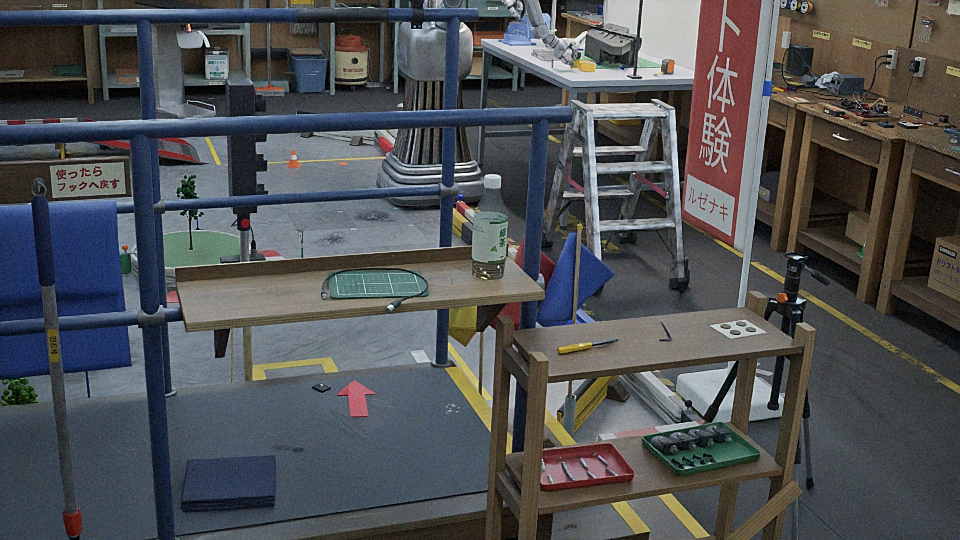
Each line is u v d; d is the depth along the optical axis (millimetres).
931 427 3773
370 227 5551
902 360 4297
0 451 2486
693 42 5796
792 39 6175
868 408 3891
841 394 3989
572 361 2059
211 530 2241
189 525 2252
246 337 3039
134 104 7977
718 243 5562
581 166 6867
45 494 2331
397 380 2930
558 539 2530
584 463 2239
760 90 3532
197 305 1929
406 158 5836
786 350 2164
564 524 2589
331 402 2794
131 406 2722
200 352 4081
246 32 8246
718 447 2337
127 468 2448
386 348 4192
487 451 2598
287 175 6379
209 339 4194
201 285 2019
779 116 5365
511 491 2175
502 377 2171
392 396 2841
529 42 6366
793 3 6052
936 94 5139
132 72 8406
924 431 3743
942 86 5097
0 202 1814
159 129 1881
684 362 2089
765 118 3522
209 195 5943
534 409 2009
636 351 2115
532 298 2067
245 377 3085
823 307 4795
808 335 2166
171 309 2010
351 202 5937
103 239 2583
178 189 4738
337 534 2263
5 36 8096
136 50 8450
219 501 2305
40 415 2654
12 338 2638
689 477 2223
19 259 2533
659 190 5000
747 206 3660
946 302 4472
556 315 3130
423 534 2338
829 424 3764
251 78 8640
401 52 5770
